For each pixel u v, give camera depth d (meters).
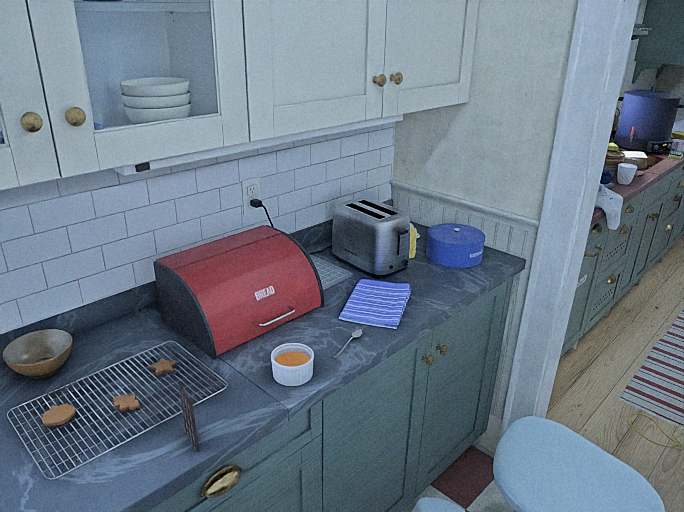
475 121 1.857
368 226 1.669
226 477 1.104
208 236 1.624
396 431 1.653
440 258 1.807
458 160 1.953
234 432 1.083
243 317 1.353
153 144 1.064
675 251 4.230
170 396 1.180
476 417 2.106
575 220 1.692
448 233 1.842
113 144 1.005
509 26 1.672
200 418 1.118
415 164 2.098
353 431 1.465
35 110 0.890
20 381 1.215
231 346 1.338
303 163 1.815
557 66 1.605
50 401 1.133
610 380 2.712
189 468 0.995
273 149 1.702
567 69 1.565
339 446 1.421
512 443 1.599
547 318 1.864
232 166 1.608
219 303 1.320
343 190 2.005
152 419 1.112
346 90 1.416
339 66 1.371
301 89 1.304
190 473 0.998
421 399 1.692
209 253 1.436
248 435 1.085
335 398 1.336
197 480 1.068
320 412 1.307
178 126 1.091
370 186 2.113
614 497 1.400
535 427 1.636
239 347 1.357
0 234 1.201
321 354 1.336
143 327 1.434
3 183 0.889
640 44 3.848
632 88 4.036
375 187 2.138
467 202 1.957
